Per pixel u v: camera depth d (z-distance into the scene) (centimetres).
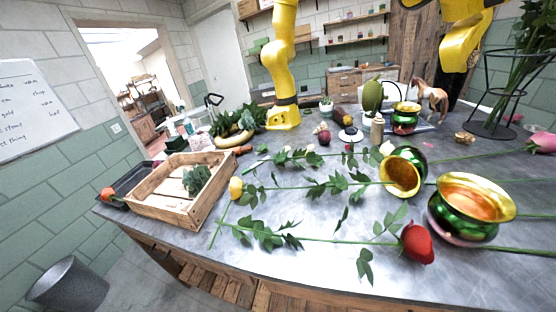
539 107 86.7
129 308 103.6
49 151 101.4
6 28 80.9
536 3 29.6
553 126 80.2
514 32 97.2
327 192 43.7
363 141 58.5
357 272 26.2
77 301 95.8
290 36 66.6
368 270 22.9
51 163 102.3
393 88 134.0
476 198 23.5
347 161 47.2
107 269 133.4
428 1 30.8
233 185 47.4
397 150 35.5
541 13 29.1
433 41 134.2
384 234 30.0
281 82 74.3
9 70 82.3
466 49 30.5
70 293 92.3
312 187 41.4
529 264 18.7
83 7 118.1
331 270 27.7
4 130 80.9
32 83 92.0
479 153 38.3
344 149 57.5
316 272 28.2
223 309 95.6
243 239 37.9
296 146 67.2
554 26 26.5
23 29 87.6
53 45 102.0
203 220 44.5
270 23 212.7
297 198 44.8
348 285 25.0
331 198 41.6
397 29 153.0
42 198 97.0
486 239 19.0
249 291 84.1
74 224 113.5
